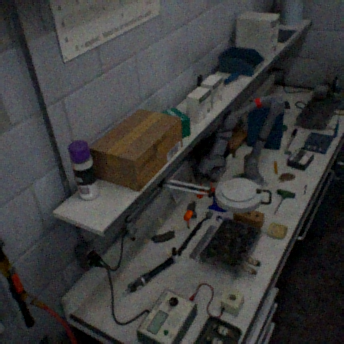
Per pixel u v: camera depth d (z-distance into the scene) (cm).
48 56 120.1
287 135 251.5
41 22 115.7
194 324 151.4
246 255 167.4
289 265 285.8
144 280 165.5
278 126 230.3
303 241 302.8
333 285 270.5
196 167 226.5
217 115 175.0
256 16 216.0
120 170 135.7
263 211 197.6
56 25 119.5
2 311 130.4
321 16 275.5
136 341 147.9
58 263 147.6
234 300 156.0
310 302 261.4
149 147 135.5
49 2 115.5
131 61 154.8
